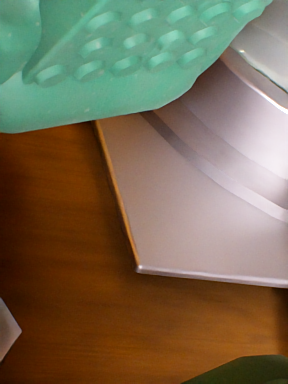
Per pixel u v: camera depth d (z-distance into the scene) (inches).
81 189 7.35
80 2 2.84
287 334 7.26
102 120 7.67
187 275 6.92
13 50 2.98
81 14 2.85
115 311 6.63
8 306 6.23
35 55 3.05
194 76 3.72
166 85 3.60
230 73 7.77
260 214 7.75
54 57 3.02
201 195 7.57
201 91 8.00
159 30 3.18
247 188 7.72
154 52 3.37
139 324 6.64
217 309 7.10
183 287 7.10
